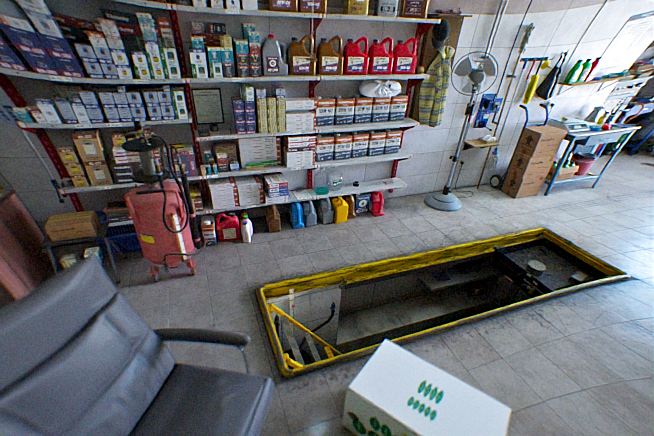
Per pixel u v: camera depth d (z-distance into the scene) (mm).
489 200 4221
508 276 3330
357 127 3202
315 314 3057
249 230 3202
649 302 2823
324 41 2769
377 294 3754
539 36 3627
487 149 4270
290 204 3469
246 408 1484
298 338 3161
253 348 2245
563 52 3853
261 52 2658
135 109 2490
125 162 2666
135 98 2445
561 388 2115
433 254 3220
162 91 2496
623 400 2120
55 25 2168
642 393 2178
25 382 1167
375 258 3122
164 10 2423
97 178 2673
